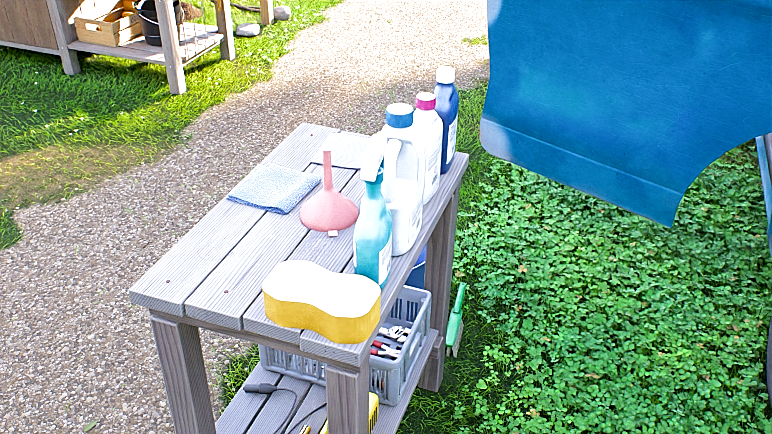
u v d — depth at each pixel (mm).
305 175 1536
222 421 1628
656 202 2197
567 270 2404
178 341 1304
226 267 1296
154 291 1237
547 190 2844
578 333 2145
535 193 2835
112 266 2473
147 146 3191
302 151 1662
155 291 1237
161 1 3383
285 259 1323
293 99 3629
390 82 3830
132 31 3805
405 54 4171
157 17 3632
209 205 2802
